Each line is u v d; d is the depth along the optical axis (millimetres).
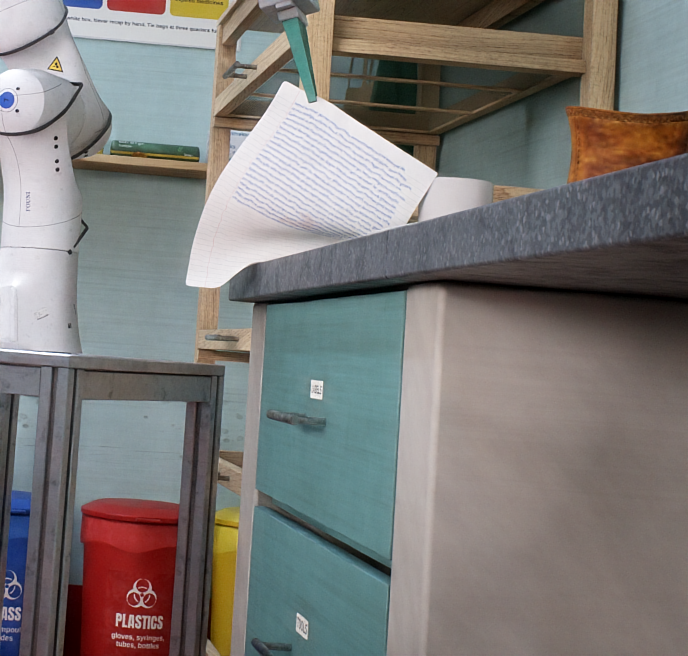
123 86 3710
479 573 1233
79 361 2022
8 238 2271
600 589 1239
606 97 2272
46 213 2253
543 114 2593
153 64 3720
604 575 1240
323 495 1590
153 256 3680
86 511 3401
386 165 1823
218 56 3133
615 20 2283
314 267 1574
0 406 2520
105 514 3352
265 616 1831
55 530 1982
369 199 1824
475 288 1253
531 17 2690
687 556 1246
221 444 3654
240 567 2016
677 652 1239
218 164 3114
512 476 1242
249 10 2827
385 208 1816
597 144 1472
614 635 1237
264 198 1881
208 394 2339
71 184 2269
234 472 2549
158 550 3336
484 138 2891
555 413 1249
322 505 1591
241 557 2014
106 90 3707
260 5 1874
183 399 2272
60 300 2251
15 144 2231
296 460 1732
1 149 2262
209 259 1937
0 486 2507
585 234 877
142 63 3719
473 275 1168
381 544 1359
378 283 1379
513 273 1112
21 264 2250
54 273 2250
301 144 1875
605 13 2283
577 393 1251
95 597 3364
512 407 1247
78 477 3623
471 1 2789
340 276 1459
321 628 1552
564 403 1250
